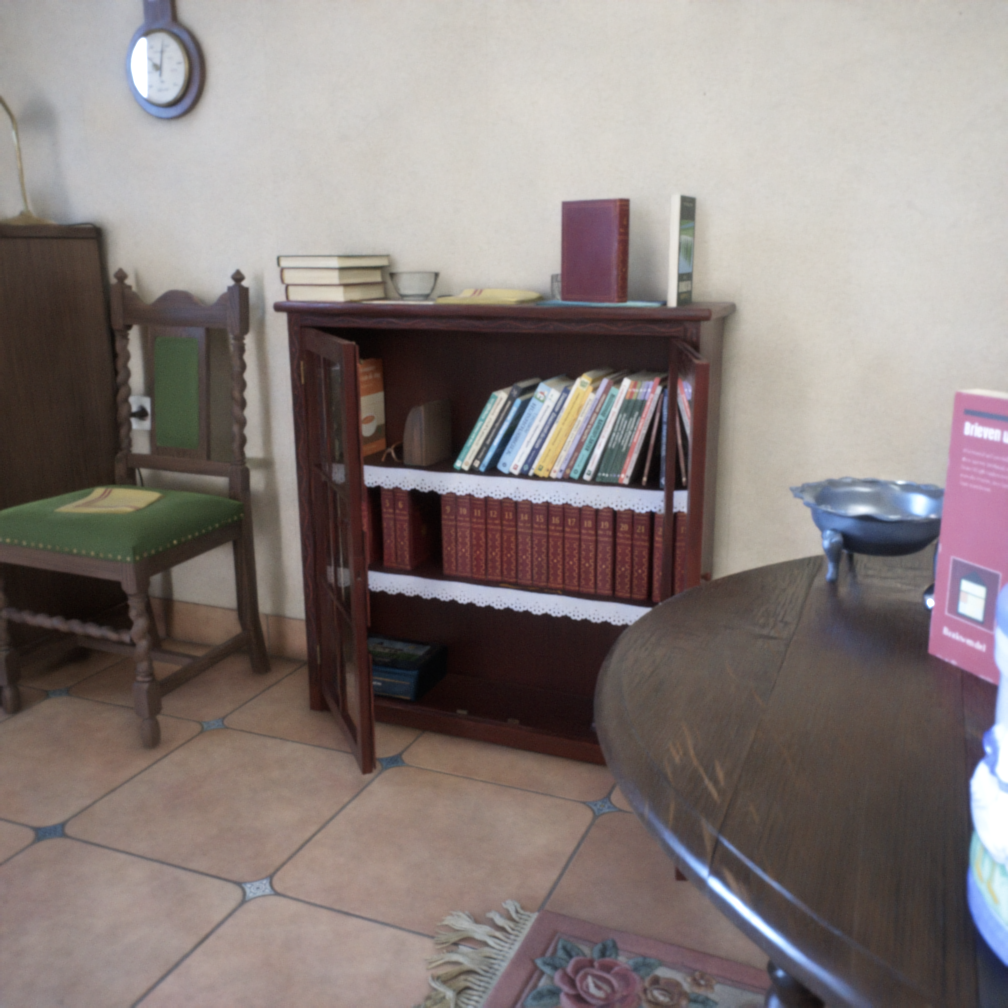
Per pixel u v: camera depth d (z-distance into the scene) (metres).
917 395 1.862
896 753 0.569
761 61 1.834
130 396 2.540
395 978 1.453
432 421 2.099
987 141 1.728
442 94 2.080
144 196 2.427
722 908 0.463
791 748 0.574
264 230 2.320
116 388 2.600
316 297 2.054
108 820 1.862
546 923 1.541
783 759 0.562
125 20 2.333
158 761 2.075
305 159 2.237
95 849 1.773
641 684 0.659
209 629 2.659
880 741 0.582
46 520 2.122
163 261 2.450
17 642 2.359
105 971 1.476
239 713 2.281
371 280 2.141
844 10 1.765
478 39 2.025
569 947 1.488
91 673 2.506
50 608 2.439
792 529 2.008
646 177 1.959
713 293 1.961
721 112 1.880
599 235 1.840
